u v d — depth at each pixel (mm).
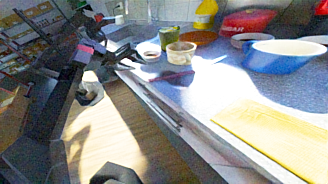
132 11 1029
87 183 315
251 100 226
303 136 167
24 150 115
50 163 97
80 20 328
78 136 440
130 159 325
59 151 112
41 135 125
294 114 190
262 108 210
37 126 138
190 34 464
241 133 192
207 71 319
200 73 322
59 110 142
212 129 211
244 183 326
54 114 141
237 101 233
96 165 342
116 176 301
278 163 156
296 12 333
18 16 2233
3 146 953
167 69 381
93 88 565
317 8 261
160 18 799
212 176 549
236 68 295
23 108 1404
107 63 247
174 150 307
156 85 342
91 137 418
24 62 3102
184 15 633
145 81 375
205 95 267
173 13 684
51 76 459
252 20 329
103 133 415
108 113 478
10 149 124
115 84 614
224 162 348
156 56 431
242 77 271
